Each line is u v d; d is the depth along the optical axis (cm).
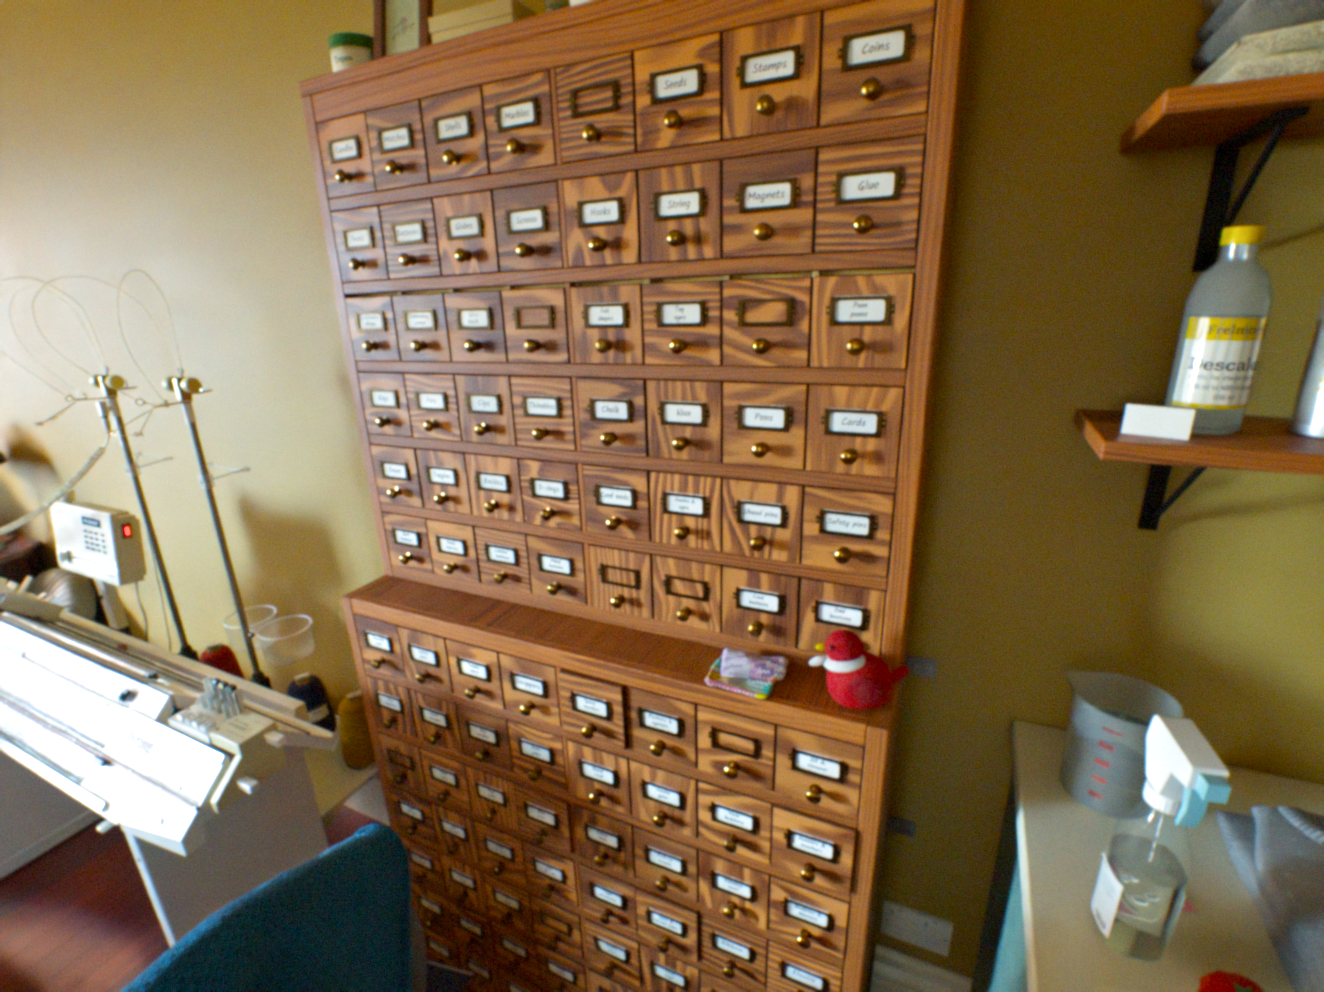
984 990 93.9
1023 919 66.9
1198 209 69.0
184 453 173.4
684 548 90.8
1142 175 70.2
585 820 102.5
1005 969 79.2
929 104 62.8
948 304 82.5
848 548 79.9
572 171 81.3
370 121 92.5
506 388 96.1
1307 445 58.6
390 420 109.1
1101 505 81.6
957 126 69.4
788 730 80.3
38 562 235.5
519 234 87.4
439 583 116.1
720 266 76.6
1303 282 66.9
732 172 72.7
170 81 133.3
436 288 96.5
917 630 97.4
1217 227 68.1
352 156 95.6
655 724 89.6
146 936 149.5
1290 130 60.0
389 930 60.7
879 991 119.6
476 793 113.4
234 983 43.9
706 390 82.2
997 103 74.0
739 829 88.2
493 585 110.1
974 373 83.6
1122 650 85.5
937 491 90.1
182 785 97.4
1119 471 79.6
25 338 195.2
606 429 90.4
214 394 159.1
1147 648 84.1
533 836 109.3
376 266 100.3
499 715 104.3
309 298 134.0
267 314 141.4
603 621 101.5
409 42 92.3
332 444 144.6
